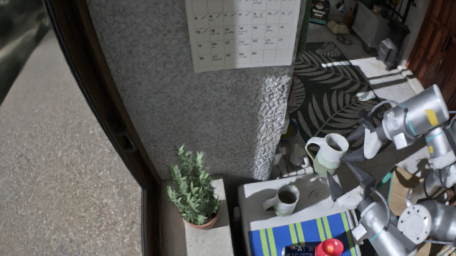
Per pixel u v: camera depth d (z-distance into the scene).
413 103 0.487
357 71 2.814
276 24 0.487
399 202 1.091
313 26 3.460
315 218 0.936
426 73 2.499
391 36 2.528
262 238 0.898
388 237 0.491
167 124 0.725
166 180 0.983
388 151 2.122
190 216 0.673
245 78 0.626
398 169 1.208
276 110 0.743
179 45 0.517
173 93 0.632
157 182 0.915
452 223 0.396
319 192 1.001
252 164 0.983
